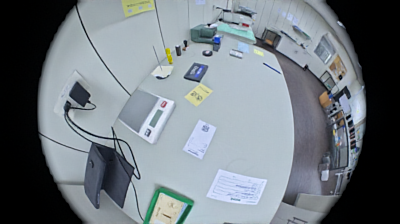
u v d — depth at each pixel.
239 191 0.174
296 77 1.633
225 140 0.246
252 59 0.447
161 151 0.227
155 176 0.191
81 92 0.086
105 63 0.162
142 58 0.308
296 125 1.001
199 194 0.174
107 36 0.119
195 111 0.286
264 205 0.135
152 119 0.241
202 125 0.265
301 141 0.867
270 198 0.144
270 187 0.166
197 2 0.385
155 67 0.393
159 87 0.331
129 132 0.246
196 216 0.136
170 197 0.161
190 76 0.338
